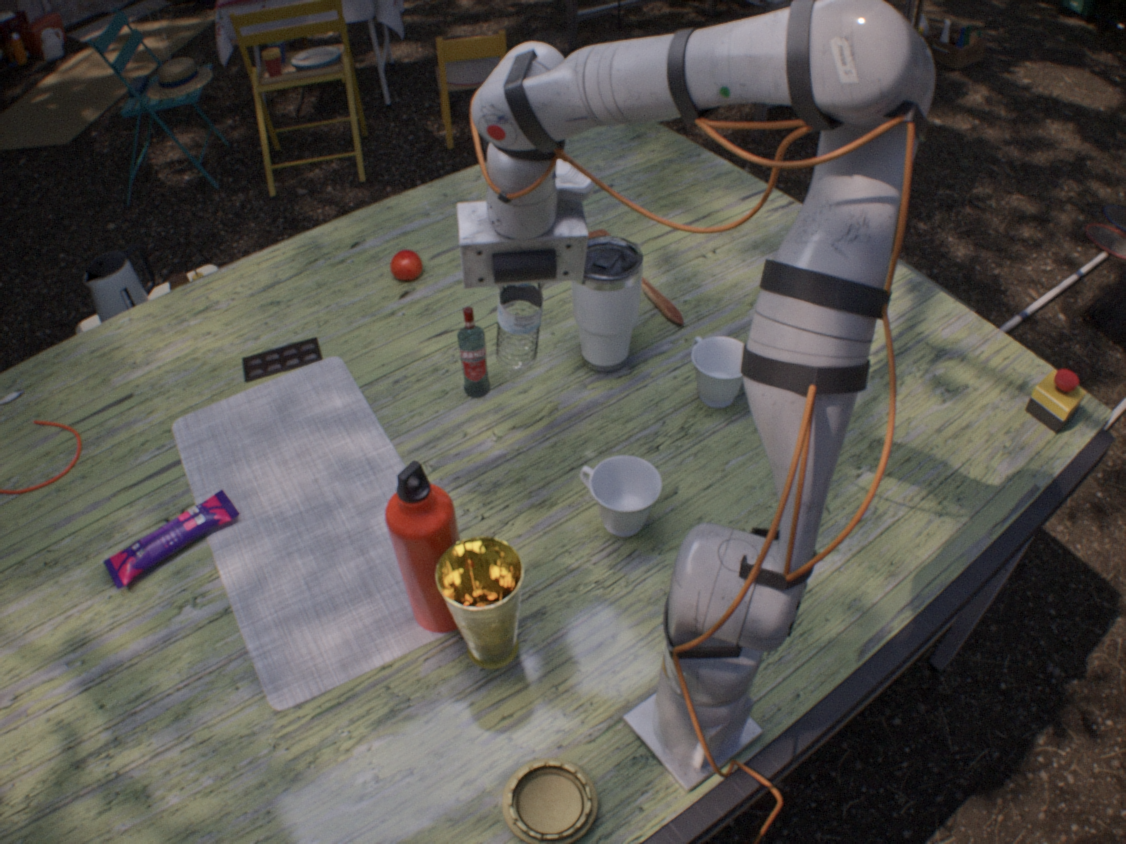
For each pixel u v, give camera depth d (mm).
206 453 1198
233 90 4249
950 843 1558
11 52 5057
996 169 3501
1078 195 3395
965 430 1202
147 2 5747
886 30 488
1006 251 3053
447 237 1569
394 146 3642
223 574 1049
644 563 1057
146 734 890
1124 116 4099
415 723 911
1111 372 2563
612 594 1027
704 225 1582
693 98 599
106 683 934
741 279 1462
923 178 3418
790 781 1691
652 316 1393
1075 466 1150
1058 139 3796
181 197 3446
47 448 1212
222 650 973
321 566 1059
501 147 734
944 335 1355
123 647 971
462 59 3310
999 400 1245
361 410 1253
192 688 935
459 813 838
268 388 1291
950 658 1791
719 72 570
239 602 1020
